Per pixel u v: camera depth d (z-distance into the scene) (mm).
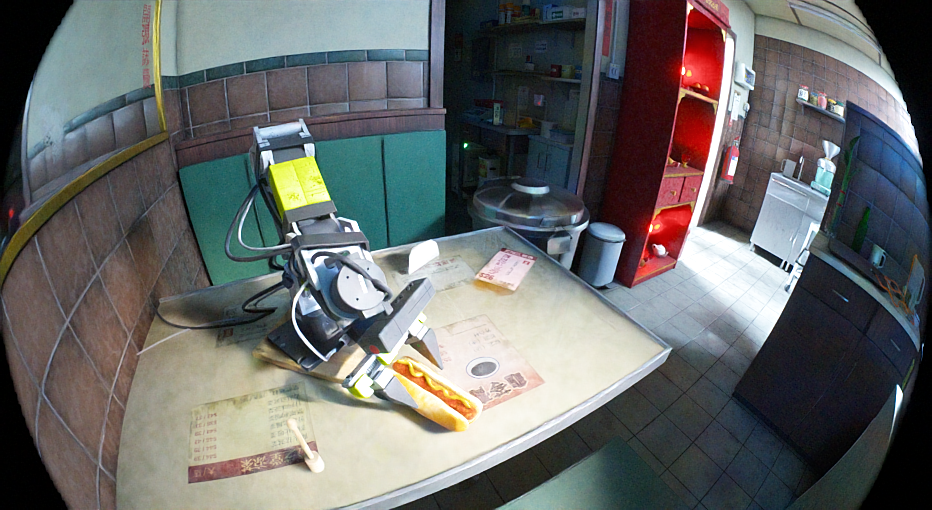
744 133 2824
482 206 1325
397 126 1166
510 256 851
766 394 1038
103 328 355
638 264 1967
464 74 3310
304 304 510
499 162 2934
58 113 197
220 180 912
